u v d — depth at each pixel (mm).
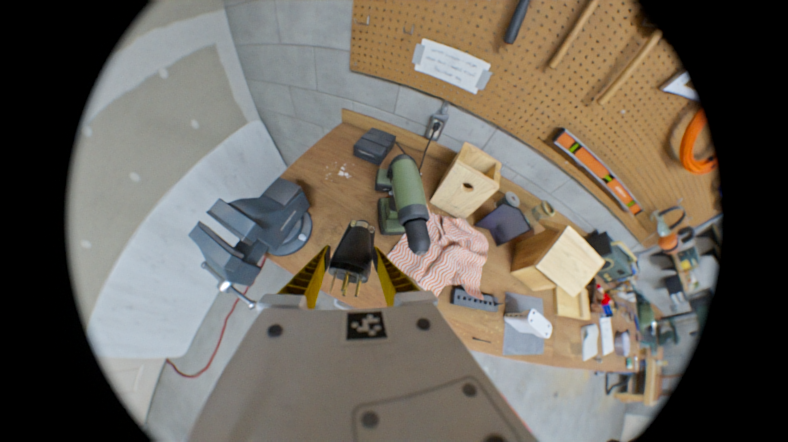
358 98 627
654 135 203
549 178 561
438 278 436
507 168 627
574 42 201
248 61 567
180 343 612
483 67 367
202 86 477
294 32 429
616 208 447
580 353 393
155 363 447
